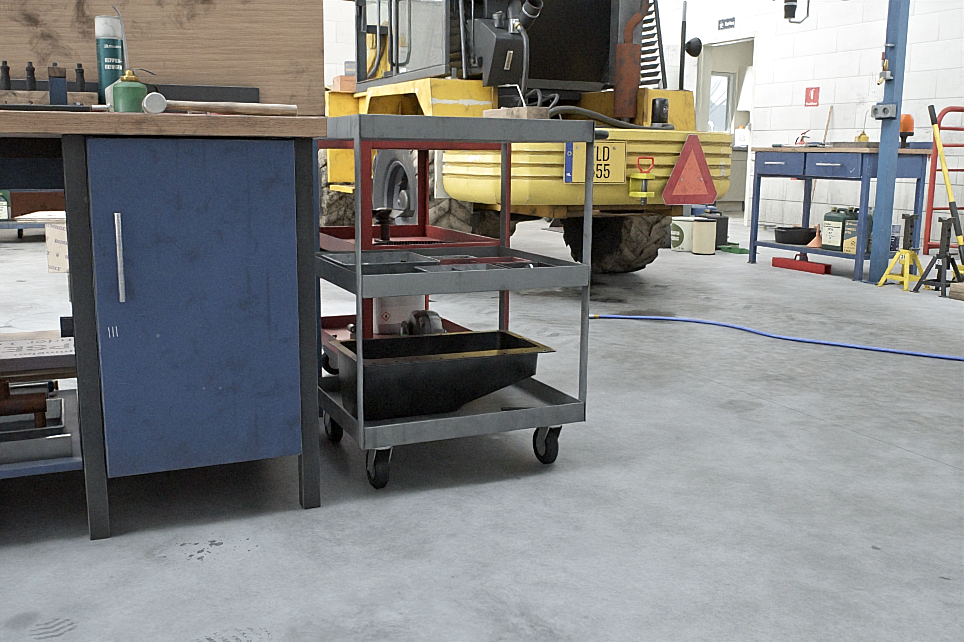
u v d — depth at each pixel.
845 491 2.183
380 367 2.198
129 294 1.790
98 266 1.758
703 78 11.128
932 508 2.080
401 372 2.224
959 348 3.852
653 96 5.397
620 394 3.051
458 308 4.696
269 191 1.871
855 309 4.816
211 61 2.438
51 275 5.744
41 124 1.656
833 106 9.184
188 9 2.392
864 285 5.730
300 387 1.987
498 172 4.475
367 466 2.191
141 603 1.601
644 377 3.288
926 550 1.855
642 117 5.366
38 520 1.952
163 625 1.528
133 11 2.338
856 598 1.650
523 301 4.943
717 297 5.166
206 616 1.561
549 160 4.464
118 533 1.893
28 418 2.088
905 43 5.560
